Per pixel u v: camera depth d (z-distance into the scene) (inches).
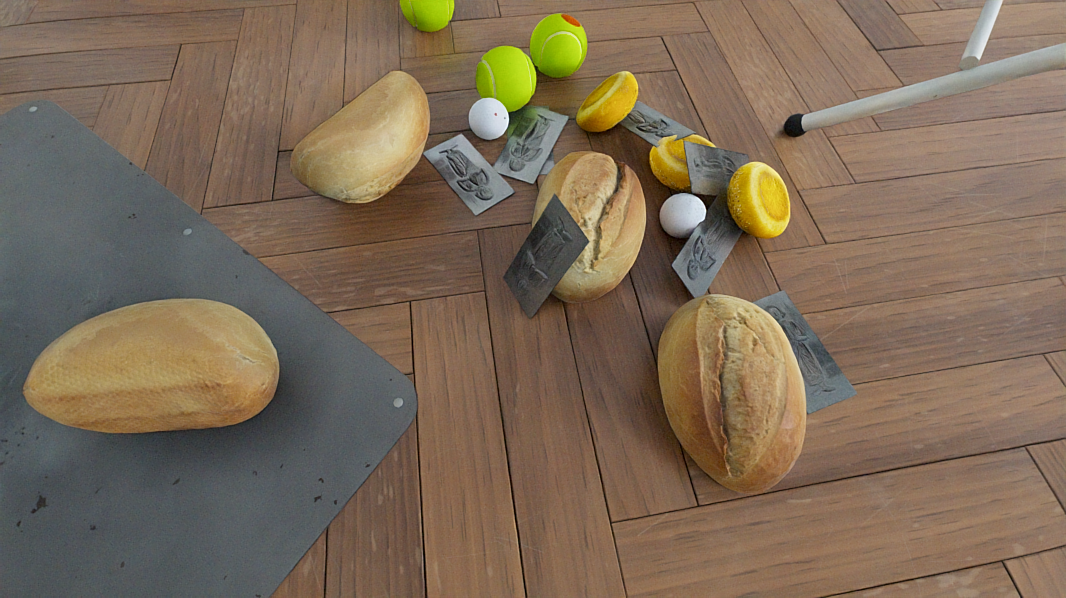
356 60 21.98
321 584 12.13
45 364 11.19
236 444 13.63
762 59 22.58
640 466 13.68
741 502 13.26
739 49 22.91
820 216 18.13
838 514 13.16
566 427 14.16
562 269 14.11
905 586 12.40
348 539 12.62
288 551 12.38
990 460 13.95
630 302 16.20
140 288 15.97
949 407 14.68
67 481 13.08
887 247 17.51
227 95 20.68
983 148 20.03
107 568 12.13
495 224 17.63
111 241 16.84
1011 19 24.49
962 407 14.69
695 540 12.79
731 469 12.13
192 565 12.19
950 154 19.83
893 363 15.33
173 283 16.08
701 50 22.78
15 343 14.95
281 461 13.43
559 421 14.24
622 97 17.80
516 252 17.07
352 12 23.74
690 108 20.86
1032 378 15.19
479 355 15.18
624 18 23.92
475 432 14.04
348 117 15.07
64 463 13.30
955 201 18.62
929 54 23.00
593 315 15.94
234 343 11.64
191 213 17.49
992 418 14.55
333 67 21.69
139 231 17.07
